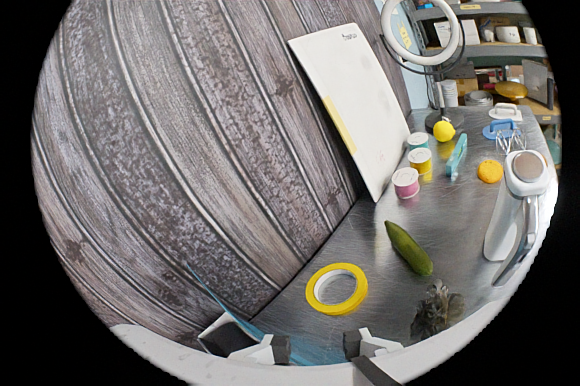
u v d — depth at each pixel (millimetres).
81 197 150
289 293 342
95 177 171
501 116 444
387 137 538
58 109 122
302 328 256
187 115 269
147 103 228
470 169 389
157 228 231
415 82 954
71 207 133
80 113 154
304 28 419
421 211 383
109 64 180
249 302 318
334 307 266
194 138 277
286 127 384
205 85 284
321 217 449
